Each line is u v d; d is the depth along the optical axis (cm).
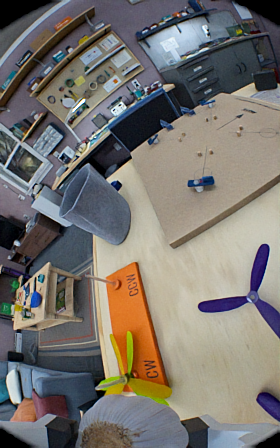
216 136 25.5
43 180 213.6
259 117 21.0
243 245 16.7
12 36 47.6
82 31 81.2
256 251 15.4
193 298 17.4
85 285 163.3
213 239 19.5
